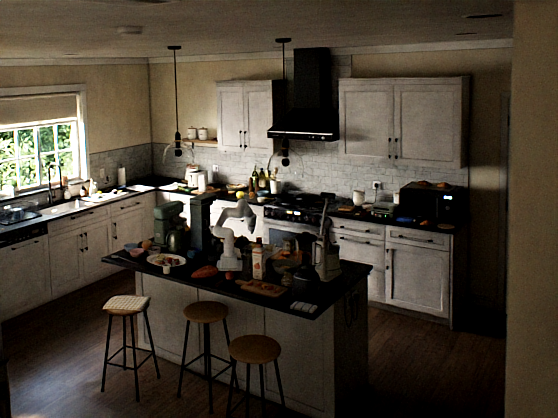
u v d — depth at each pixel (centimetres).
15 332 512.3
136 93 749.1
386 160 535.7
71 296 590.8
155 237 460.9
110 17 192.3
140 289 465.7
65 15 180.8
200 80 712.3
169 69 743.3
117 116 721.7
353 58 582.5
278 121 599.0
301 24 254.1
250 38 359.9
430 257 493.9
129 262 426.3
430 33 373.2
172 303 445.2
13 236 531.8
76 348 478.6
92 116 687.0
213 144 709.4
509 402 109.3
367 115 543.9
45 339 496.7
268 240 594.9
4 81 586.1
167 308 449.3
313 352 368.3
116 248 643.9
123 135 731.7
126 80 732.9
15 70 596.4
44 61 623.0
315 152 619.8
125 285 616.2
